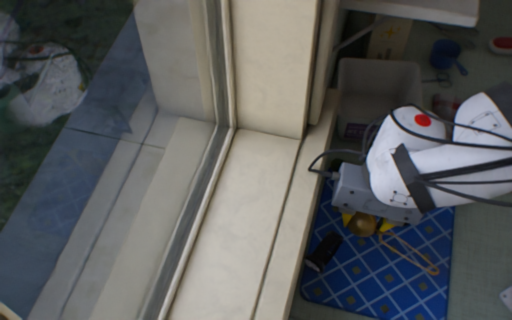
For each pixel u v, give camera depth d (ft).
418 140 1.881
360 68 3.602
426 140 1.884
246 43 2.008
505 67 3.870
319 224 3.216
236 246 2.122
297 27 1.872
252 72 2.132
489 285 2.961
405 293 2.947
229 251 2.111
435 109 3.642
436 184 1.769
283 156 2.357
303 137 2.432
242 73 2.154
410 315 2.877
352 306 2.921
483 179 1.684
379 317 2.879
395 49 3.582
